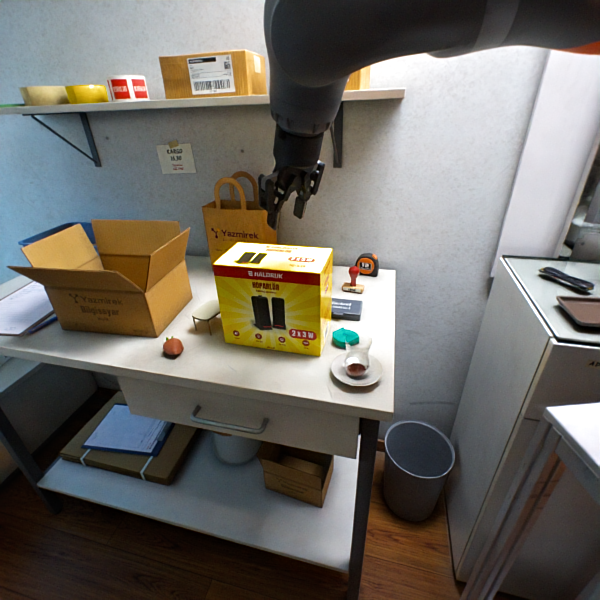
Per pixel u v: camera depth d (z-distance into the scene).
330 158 1.017
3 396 1.392
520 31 0.390
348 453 0.713
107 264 0.997
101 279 0.729
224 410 0.747
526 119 0.856
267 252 0.752
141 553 1.237
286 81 0.439
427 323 1.199
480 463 0.976
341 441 0.701
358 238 1.113
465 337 1.188
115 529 1.311
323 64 0.385
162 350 0.791
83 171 1.251
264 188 0.542
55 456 1.599
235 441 1.241
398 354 1.292
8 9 1.042
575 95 0.797
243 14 0.899
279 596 1.114
